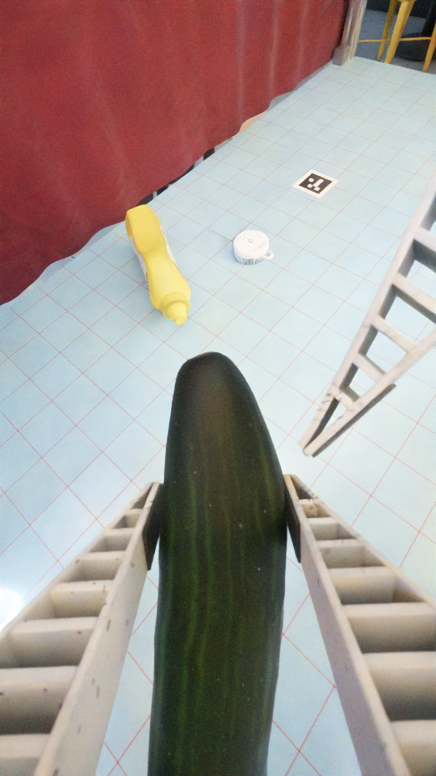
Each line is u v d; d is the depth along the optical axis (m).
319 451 0.079
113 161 0.531
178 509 0.085
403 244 0.066
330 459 0.383
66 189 0.511
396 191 0.584
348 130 0.679
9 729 0.055
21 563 0.358
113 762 0.283
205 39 0.544
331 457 0.384
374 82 0.755
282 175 0.630
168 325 0.489
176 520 0.086
